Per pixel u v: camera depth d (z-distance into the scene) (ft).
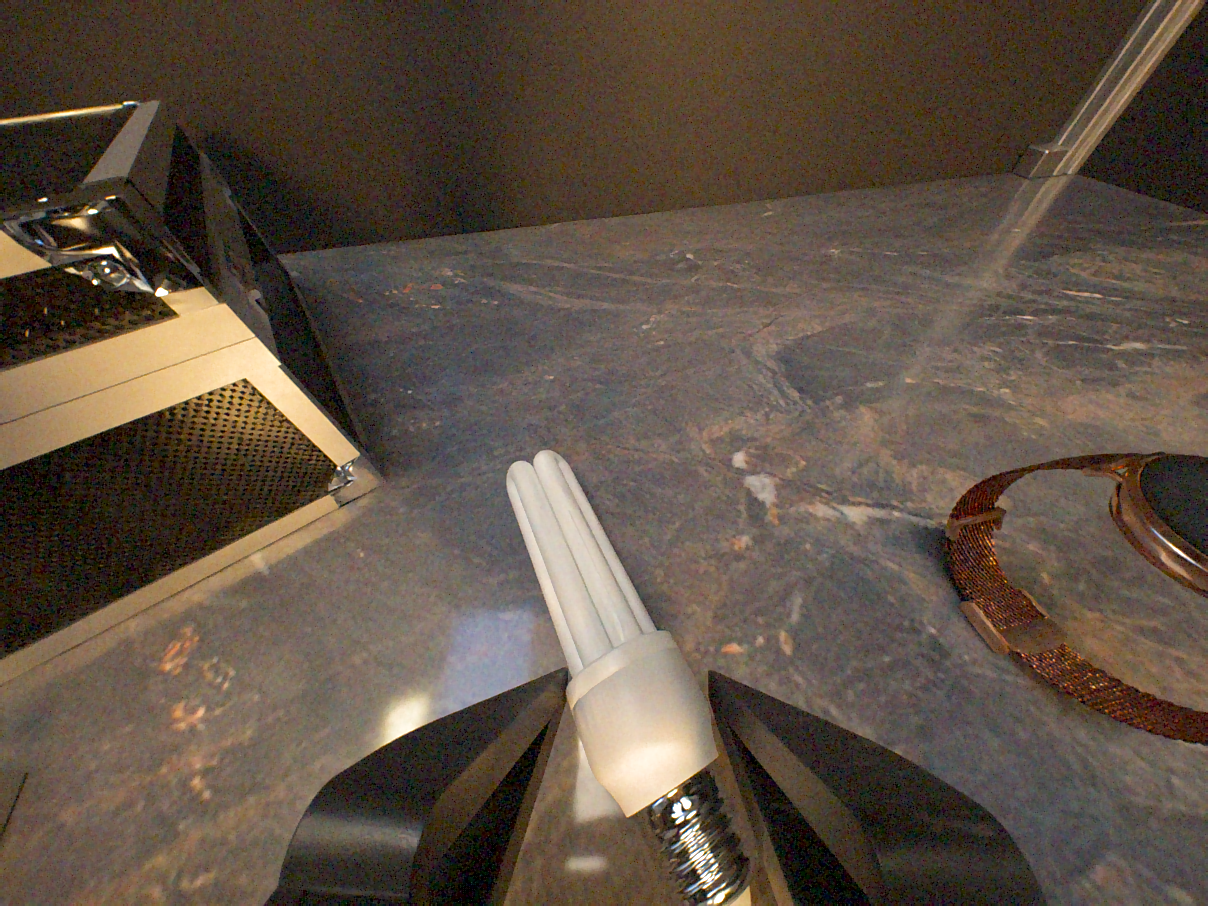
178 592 0.568
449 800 0.192
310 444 0.559
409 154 1.232
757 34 1.122
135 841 0.393
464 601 0.534
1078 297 0.927
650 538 0.580
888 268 1.073
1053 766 0.389
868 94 1.264
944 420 0.698
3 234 0.306
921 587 0.510
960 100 1.310
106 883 0.375
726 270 1.122
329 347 0.978
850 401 0.743
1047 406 0.705
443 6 1.006
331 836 0.173
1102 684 0.395
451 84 1.121
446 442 0.736
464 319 1.029
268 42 1.015
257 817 0.400
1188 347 0.787
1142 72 1.239
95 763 0.438
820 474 0.637
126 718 0.466
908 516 0.578
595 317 0.996
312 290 1.196
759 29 1.114
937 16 1.142
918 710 0.425
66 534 0.458
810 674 0.454
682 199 1.437
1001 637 0.445
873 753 0.223
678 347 0.890
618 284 1.105
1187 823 0.359
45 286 0.335
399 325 1.028
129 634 0.532
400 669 0.483
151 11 0.953
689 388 0.795
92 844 0.394
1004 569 0.519
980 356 0.807
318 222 1.344
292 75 1.066
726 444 0.691
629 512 0.611
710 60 1.152
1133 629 0.464
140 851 0.388
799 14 1.101
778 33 1.126
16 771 0.438
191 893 0.367
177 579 0.555
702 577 0.536
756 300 1.004
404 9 1.002
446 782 0.195
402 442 0.742
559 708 0.379
